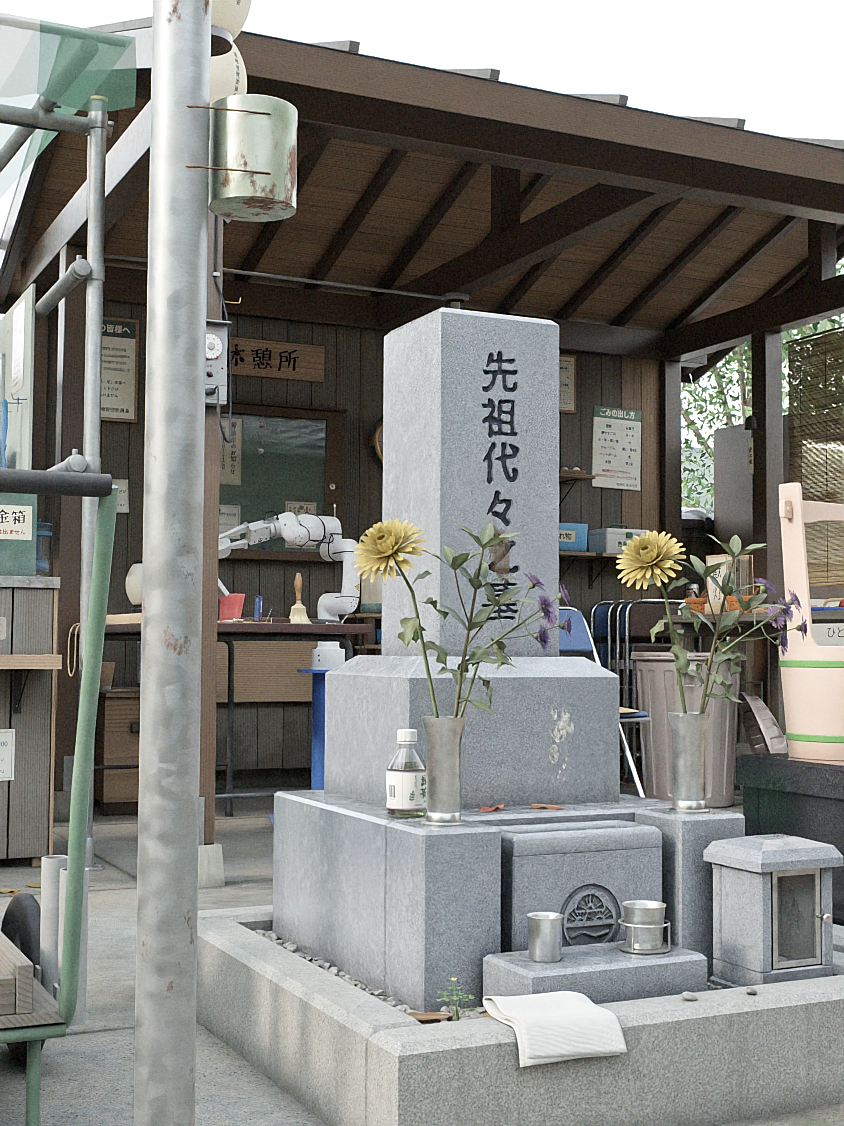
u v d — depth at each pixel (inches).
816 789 105.55
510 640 99.59
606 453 295.67
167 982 45.17
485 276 235.92
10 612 167.99
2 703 167.09
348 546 211.27
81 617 168.48
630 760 199.25
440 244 264.33
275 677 259.90
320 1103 79.13
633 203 197.03
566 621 88.05
